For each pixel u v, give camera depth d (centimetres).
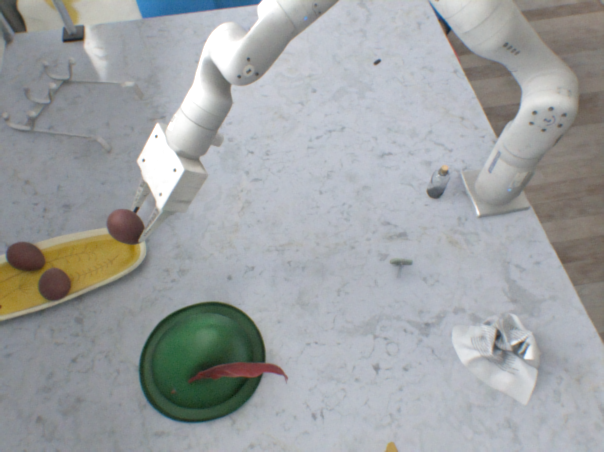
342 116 126.0
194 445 86.2
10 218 111.4
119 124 125.8
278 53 71.6
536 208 202.8
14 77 135.3
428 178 115.3
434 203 111.6
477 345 93.4
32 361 94.4
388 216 110.0
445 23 221.9
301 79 133.3
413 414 88.2
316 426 87.4
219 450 85.7
